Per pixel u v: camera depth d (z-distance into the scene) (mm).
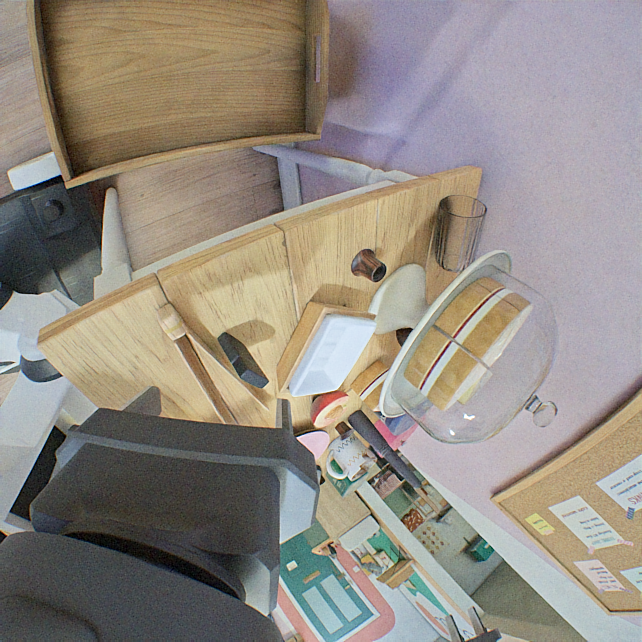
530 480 565
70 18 198
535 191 359
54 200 476
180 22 279
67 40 214
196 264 237
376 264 328
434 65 379
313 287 330
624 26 138
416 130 484
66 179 297
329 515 2240
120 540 55
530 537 618
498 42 277
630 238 263
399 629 2968
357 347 374
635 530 320
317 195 879
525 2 210
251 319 304
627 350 314
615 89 193
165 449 100
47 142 527
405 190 326
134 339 235
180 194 836
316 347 316
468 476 829
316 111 446
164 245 898
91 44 236
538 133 311
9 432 245
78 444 95
